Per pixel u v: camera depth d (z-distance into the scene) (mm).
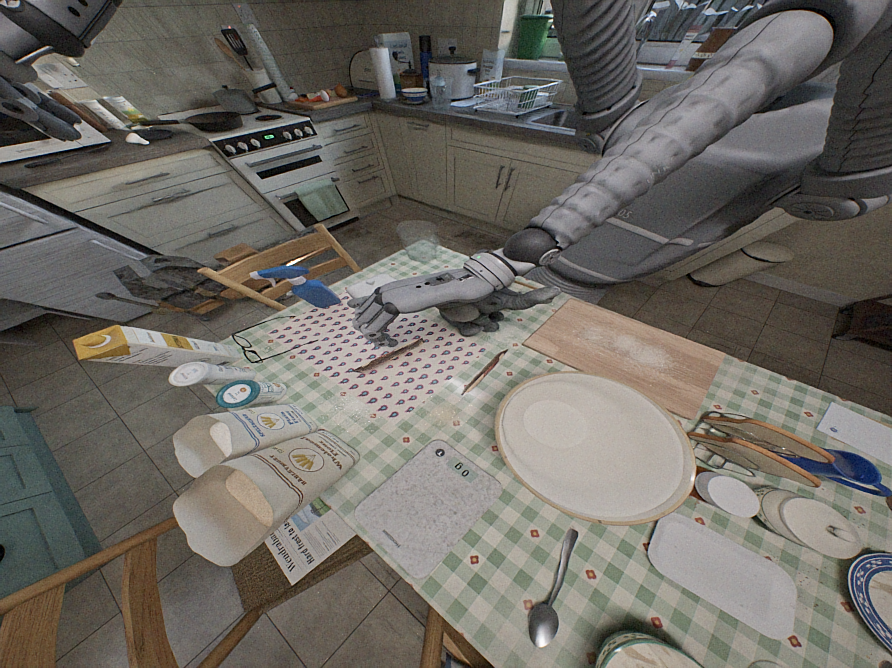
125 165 1021
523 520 383
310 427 446
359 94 1506
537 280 1084
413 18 1332
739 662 300
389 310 306
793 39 168
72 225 1013
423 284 327
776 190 437
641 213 600
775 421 465
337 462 370
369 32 1506
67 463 1033
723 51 188
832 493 398
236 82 1335
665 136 211
